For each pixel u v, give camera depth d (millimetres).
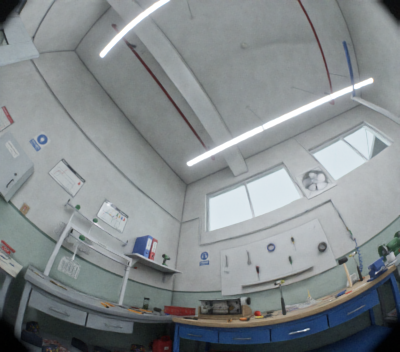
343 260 757
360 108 1903
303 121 2560
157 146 3136
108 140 2058
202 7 1345
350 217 1149
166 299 1633
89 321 430
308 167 2090
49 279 500
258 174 2787
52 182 1045
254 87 2257
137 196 2212
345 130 1958
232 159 2764
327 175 1736
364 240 844
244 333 608
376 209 904
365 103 223
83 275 930
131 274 1446
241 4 1250
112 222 1600
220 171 3471
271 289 1215
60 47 1141
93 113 1889
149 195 2476
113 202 1753
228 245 2013
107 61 1883
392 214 672
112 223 1593
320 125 2497
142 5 1237
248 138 2939
